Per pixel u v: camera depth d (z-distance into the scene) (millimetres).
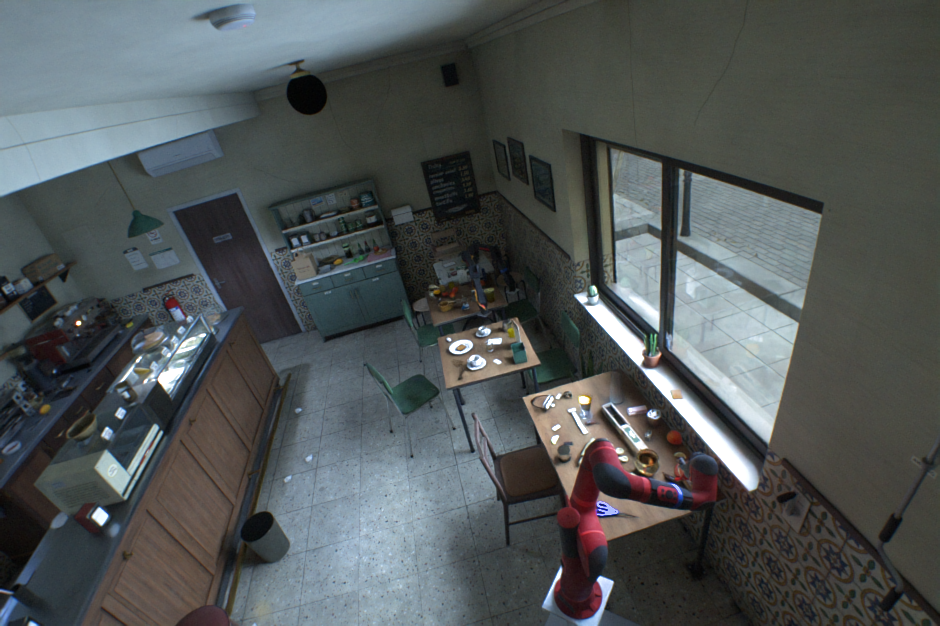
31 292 4062
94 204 4578
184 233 4967
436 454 3585
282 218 5086
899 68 833
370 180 4873
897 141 889
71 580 1878
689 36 1435
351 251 5458
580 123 2523
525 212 4387
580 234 3242
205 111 3039
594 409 2643
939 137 801
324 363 5131
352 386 4627
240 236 5125
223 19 953
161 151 4313
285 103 4514
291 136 4689
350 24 1708
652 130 1838
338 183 5043
